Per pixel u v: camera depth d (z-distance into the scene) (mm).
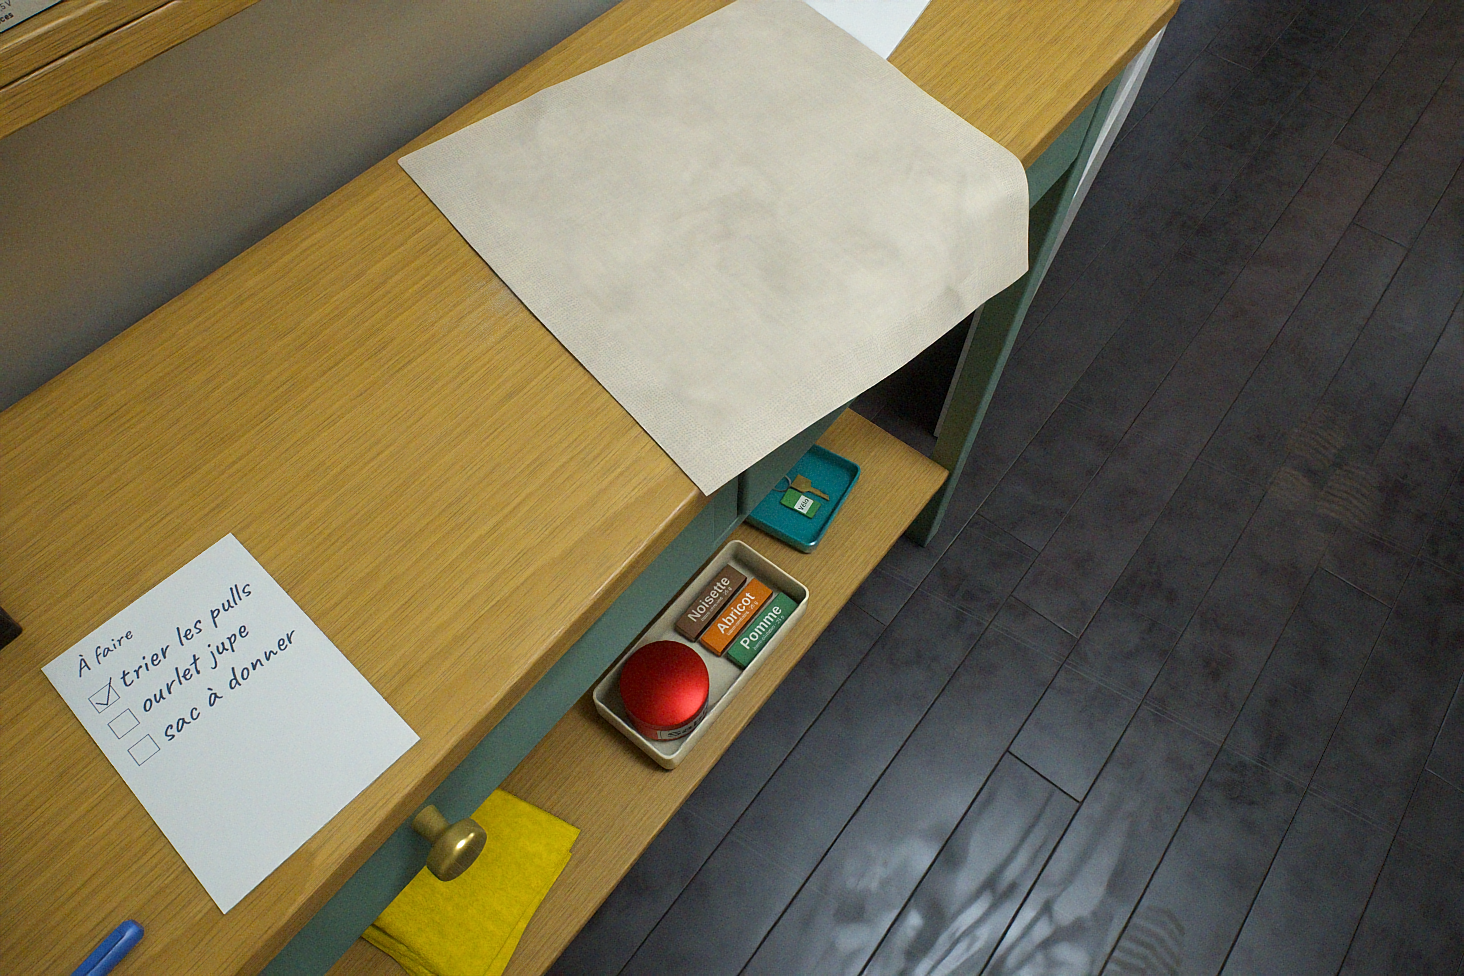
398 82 575
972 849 1138
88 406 476
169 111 476
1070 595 1315
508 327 508
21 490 450
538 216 549
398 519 445
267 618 417
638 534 443
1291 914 1106
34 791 378
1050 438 1453
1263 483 1418
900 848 1137
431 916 897
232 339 500
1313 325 1583
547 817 950
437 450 466
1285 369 1533
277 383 486
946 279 549
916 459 1191
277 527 442
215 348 497
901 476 1177
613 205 555
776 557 1116
